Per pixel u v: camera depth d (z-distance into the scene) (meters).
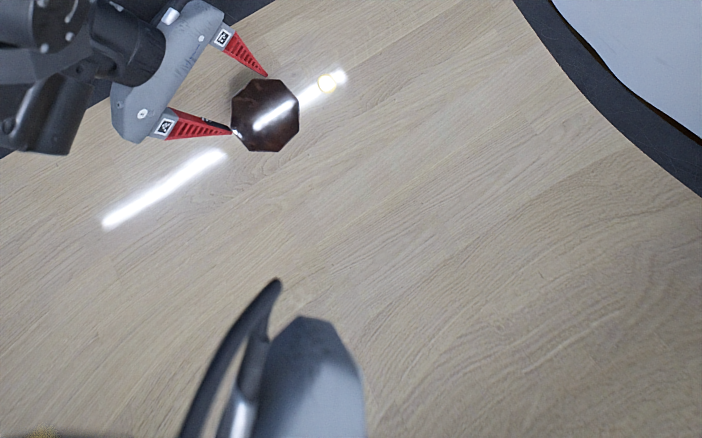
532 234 0.518
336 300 0.490
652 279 0.519
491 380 0.487
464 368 0.486
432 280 0.500
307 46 0.561
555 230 0.520
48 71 0.210
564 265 0.513
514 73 0.564
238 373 0.160
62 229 0.496
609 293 0.512
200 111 0.536
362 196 0.519
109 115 0.530
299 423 0.152
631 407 0.496
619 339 0.505
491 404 0.484
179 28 0.315
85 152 0.518
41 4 0.168
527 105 0.554
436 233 0.512
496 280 0.504
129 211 0.504
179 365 0.472
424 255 0.506
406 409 0.476
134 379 0.470
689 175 0.546
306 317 0.181
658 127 0.557
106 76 0.275
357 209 0.515
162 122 0.345
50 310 0.480
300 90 0.547
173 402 0.467
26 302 0.481
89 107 0.532
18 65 0.199
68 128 0.233
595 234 0.523
